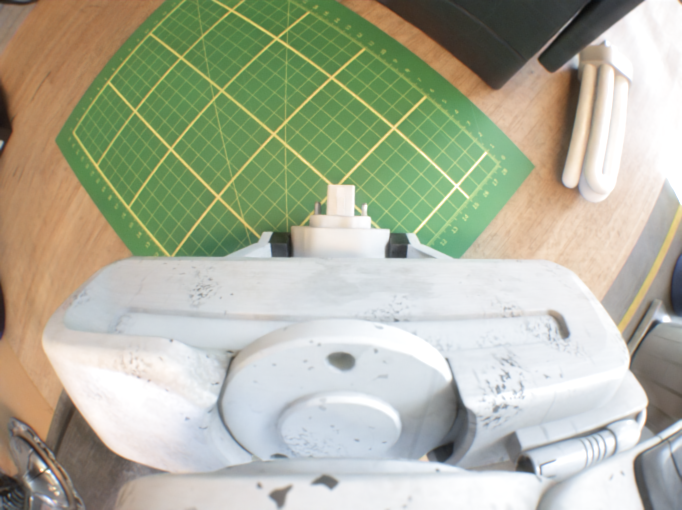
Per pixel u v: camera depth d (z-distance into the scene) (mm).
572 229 195
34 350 209
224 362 76
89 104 191
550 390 68
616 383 70
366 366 70
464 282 113
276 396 74
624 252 195
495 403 68
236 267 118
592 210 193
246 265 120
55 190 199
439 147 190
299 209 194
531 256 196
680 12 168
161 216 195
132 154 193
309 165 192
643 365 918
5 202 201
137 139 192
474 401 68
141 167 193
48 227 201
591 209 193
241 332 91
